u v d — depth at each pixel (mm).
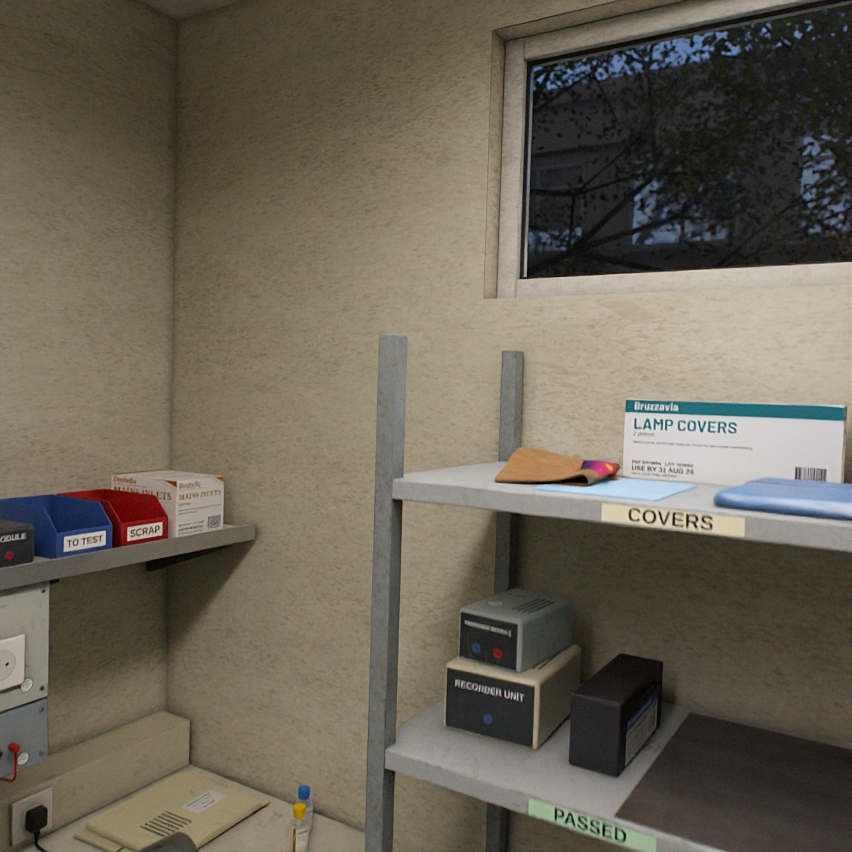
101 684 1821
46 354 1668
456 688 1168
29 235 1625
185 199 1914
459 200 1521
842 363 1185
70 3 1678
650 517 909
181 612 1947
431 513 1566
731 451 1137
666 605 1328
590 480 1045
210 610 1894
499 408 1484
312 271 1713
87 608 1780
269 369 1782
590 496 969
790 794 1013
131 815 1645
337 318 1679
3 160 1572
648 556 1342
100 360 1779
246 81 1804
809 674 1216
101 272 1771
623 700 1054
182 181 1919
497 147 1519
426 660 1578
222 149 1847
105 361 1790
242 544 1835
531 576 1456
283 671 1776
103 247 1773
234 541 1740
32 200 1627
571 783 1027
